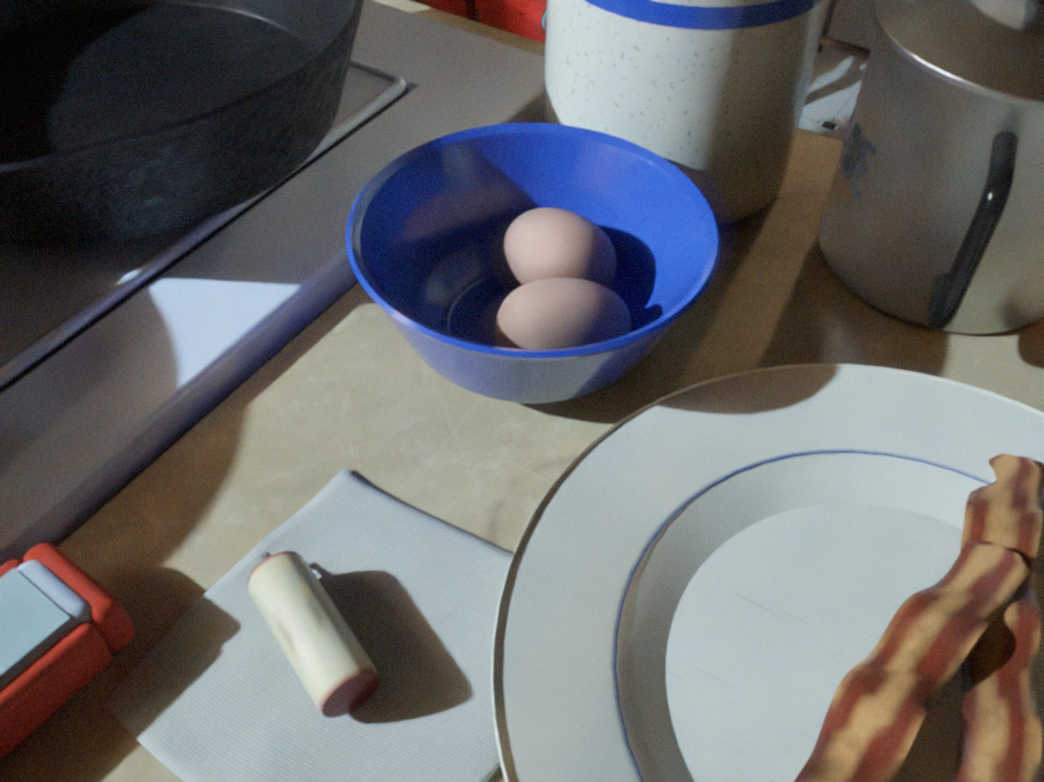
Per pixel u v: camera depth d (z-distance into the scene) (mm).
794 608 343
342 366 429
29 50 530
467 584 354
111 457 378
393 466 392
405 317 358
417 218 437
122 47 533
